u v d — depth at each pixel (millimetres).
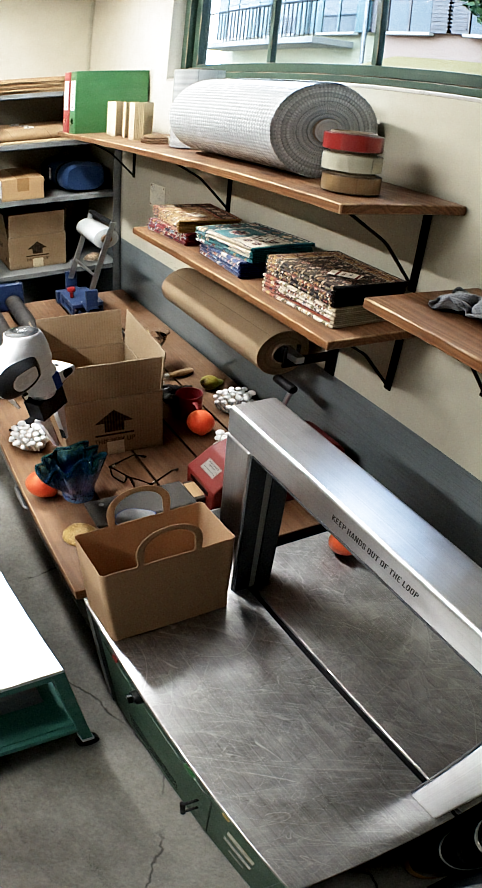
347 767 989
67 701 1421
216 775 966
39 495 1570
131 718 1558
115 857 1330
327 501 916
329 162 1036
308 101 1081
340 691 1159
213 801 1028
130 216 2624
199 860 1346
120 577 1095
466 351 891
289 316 1282
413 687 1159
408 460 1528
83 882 1233
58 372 1310
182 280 1927
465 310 966
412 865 1253
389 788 944
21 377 1192
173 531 1283
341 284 1198
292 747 1029
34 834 1366
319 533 1693
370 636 1281
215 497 1519
